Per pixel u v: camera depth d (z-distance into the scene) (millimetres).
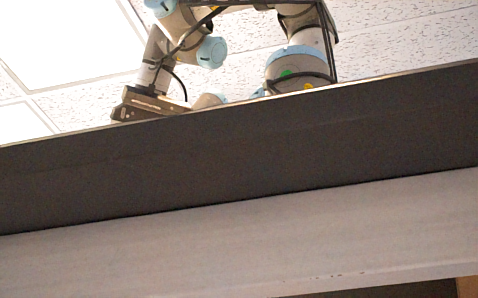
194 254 741
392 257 676
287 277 697
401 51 2722
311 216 724
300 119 652
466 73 625
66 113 3061
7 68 2806
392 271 673
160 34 1335
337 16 2564
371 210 708
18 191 745
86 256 779
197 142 672
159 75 1341
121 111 1340
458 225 673
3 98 2973
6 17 2572
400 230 688
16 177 722
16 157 731
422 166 703
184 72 2829
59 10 2542
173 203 767
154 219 778
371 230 697
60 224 808
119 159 693
